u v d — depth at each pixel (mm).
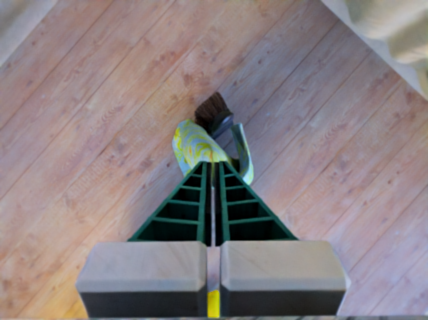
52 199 589
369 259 600
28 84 583
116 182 590
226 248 56
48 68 583
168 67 585
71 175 589
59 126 586
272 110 590
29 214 590
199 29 584
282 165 593
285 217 596
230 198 88
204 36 585
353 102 592
